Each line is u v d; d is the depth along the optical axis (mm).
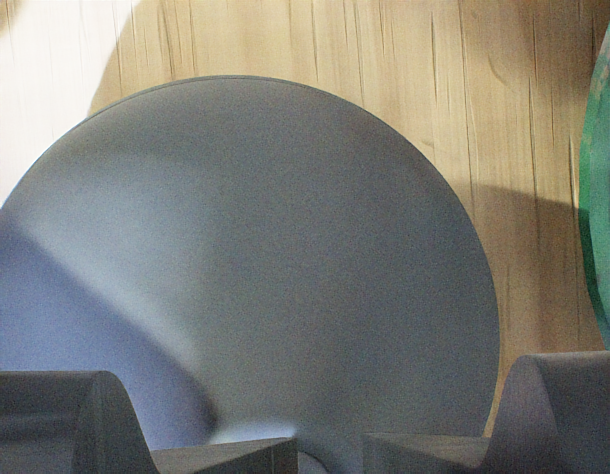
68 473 70
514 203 251
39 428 72
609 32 224
